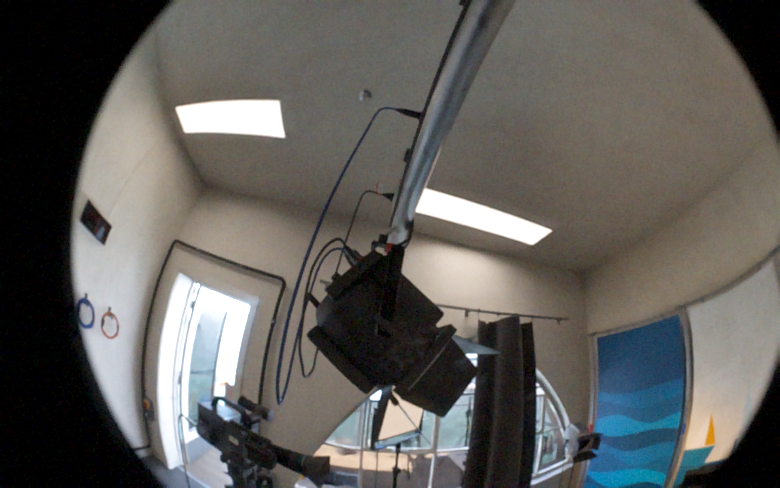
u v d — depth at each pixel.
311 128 0.976
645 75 0.435
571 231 1.612
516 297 1.895
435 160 0.371
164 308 0.758
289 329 1.200
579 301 2.155
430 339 0.384
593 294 2.076
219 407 0.428
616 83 0.550
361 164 1.226
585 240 1.700
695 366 0.569
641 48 0.332
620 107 0.645
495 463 0.947
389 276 0.376
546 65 0.604
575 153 0.970
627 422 0.908
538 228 1.617
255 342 1.063
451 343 0.388
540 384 1.649
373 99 0.846
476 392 1.336
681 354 0.739
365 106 0.879
